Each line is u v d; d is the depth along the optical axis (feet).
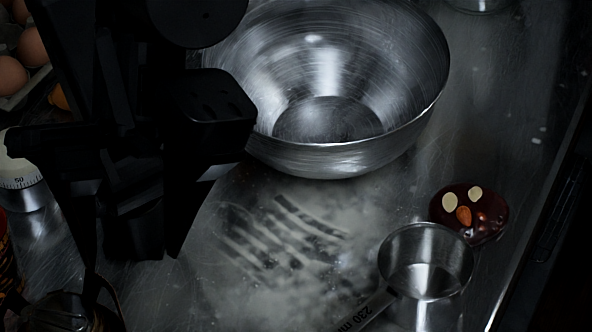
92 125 2.185
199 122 1.935
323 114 3.557
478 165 3.368
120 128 2.133
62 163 2.098
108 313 3.031
